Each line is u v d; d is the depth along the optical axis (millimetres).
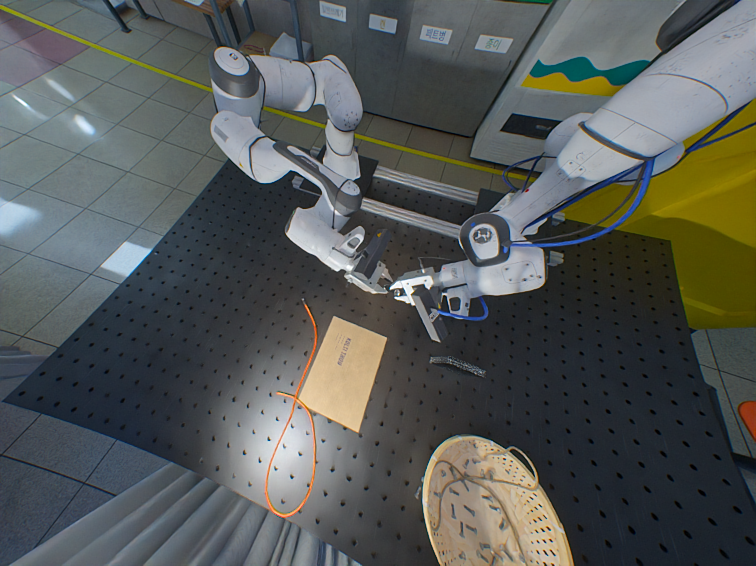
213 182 1110
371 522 654
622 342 855
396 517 659
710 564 669
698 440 758
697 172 1061
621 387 800
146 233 1915
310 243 554
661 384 809
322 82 750
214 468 692
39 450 1384
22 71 2575
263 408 746
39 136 2270
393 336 840
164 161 2222
